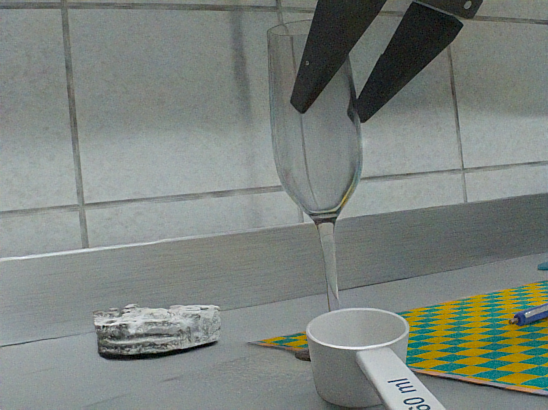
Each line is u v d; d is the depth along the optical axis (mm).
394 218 977
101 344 637
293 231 907
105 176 826
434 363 487
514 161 1115
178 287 835
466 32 1084
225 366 558
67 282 778
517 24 1136
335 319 445
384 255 967
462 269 1018
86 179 816
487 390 414
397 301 794
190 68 880
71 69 814
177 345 624
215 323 662
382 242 966
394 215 977
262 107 921
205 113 886
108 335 627
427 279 953
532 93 1142
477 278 905
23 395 516
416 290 862
